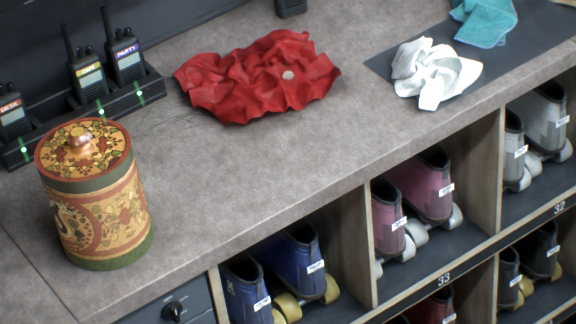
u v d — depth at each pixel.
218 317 1.967
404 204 2.474
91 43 2.153
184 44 2.232
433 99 2.027
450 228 2.386
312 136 2.012
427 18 2.224
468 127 2.256
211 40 2.233
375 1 2.278
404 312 2.618
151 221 1.871
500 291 2.606
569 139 2.545
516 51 2.128
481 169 2.290
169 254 1.843
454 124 2.030
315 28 2.232
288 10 2.248
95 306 1.778
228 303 2.142
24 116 2.004
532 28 2.172
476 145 2.263
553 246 2.628
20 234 1.904
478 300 2.559
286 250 2.163
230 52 2.201
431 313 2.521
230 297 2.124
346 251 2.225
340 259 2.267
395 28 2.210
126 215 1.773
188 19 2.255
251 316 2.114
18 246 1.886
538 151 2.487
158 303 1.862
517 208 2.436
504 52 2.129
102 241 1.782
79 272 1.832
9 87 1.967
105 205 1.737
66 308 1.781
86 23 2.122
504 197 2.462
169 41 2.243
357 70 2.130
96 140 1.755
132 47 2.058
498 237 2.353
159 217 1.904
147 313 1.860
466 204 2.404
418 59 2.081
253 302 2.090
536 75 2.093
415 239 2.345
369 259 2.156
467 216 2.424
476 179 2.324
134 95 2.079
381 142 1.986
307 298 2.201
